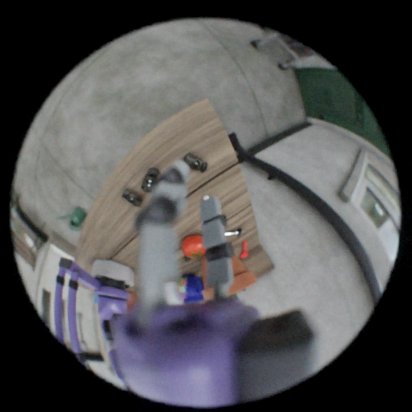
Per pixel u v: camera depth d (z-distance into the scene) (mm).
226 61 290
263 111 703
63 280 53
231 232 271
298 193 450
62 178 427
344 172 307
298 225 411
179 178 56
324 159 451
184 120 97
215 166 150
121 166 105
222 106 638
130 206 147
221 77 427
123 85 266
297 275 303
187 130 106
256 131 858
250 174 770
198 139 118
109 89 227
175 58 219
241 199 213
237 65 321
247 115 726
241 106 655
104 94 236
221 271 62
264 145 896
